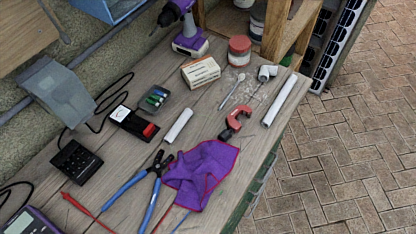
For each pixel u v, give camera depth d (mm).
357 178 1649
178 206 690
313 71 1715
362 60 2164
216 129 808
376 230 1492
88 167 718
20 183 726
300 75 914
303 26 1163
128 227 666
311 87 1960
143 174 720
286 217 1534
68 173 719
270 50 969
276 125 812
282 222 1520
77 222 673
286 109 842
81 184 713
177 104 858
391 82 2038
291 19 1174
